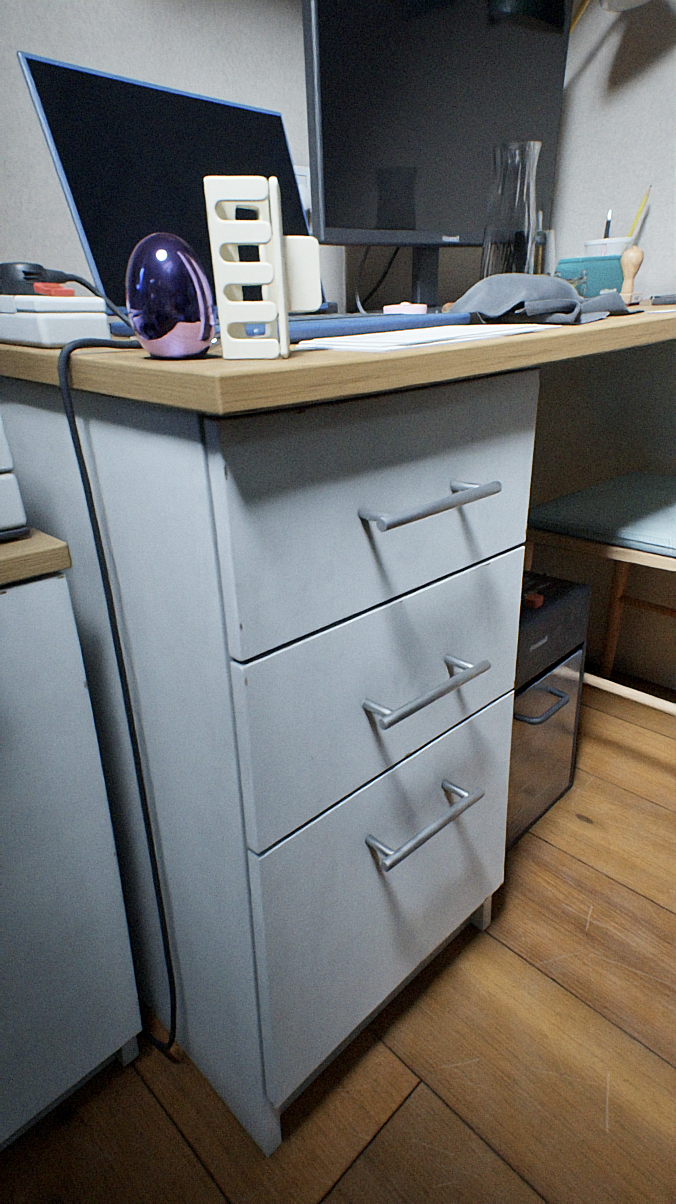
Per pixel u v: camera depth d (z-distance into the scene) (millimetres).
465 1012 884
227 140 862
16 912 667
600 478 1531
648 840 1143
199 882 695
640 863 1099
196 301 487
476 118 1159
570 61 1414
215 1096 809
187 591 551
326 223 1022
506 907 1023
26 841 654
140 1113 798
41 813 656
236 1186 736
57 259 945
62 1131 789
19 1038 708
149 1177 747
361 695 641
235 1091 771
